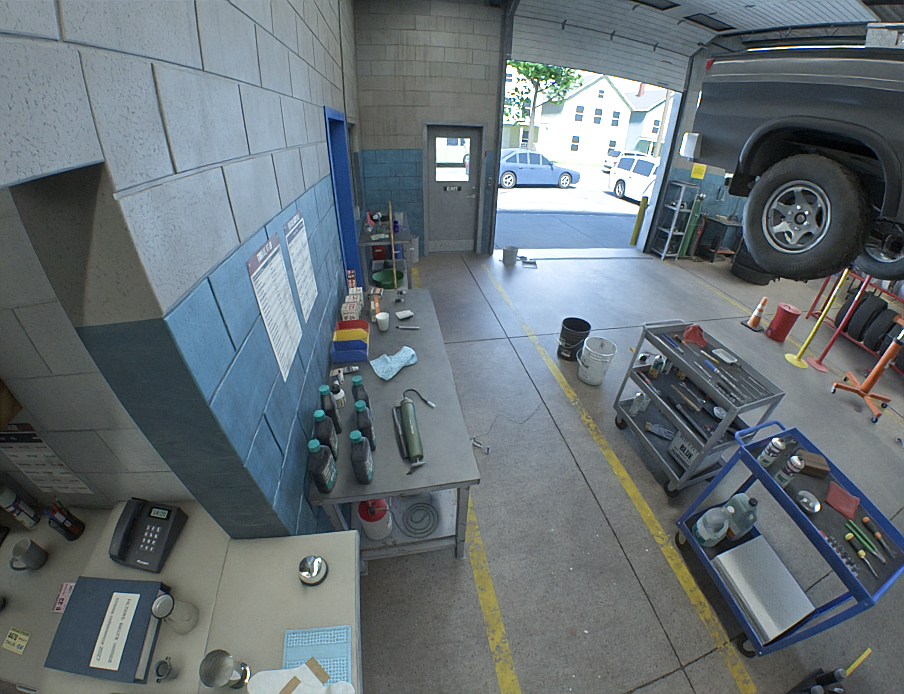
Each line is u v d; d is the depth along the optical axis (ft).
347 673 2.045
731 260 21.277
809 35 12.090
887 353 8.028
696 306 14.843
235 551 2.755
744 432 4.602
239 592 2.450
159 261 1.530
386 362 5.805
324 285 5.789
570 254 20.077
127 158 1.237
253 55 2.612
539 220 27.208
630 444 7.972
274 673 1.967
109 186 1.160
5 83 0.568
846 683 3.059
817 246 5.071
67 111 0.852
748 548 4.821
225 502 2.519
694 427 6.243
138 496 2.980
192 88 1.716
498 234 23.019
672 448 6.957
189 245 1.818
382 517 4.928
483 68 13.919
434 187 17.179
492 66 13.928
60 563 2.338
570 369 10.503
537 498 6.748
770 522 5.927
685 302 15.145
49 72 0.726
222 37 1.996
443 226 18.480
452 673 4.113
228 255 2.367
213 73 1.961
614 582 5.253
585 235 24.051
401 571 5.423
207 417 1.987
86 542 2.610
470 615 4.851
